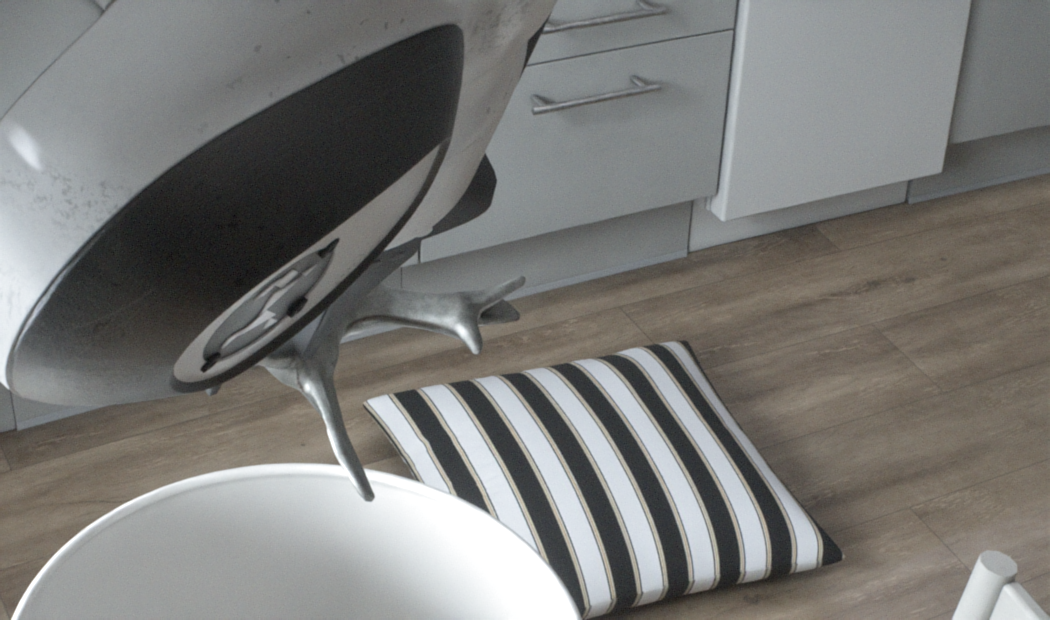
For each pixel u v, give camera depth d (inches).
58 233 12.11
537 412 93.56
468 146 16.96
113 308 12.49
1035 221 120.89
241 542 33.22
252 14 12.17
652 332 108.48
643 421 93.05
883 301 112.21
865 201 119.82
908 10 106.47
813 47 104.93
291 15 12.29
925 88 111.19
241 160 12.36
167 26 12.05
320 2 12.38
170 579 32.99
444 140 14.06
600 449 91.15
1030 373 107.16
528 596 31.72
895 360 107.45
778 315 110.44
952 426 102.80
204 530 32.70
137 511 31.50
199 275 12.55
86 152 11.99
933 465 100.01
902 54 108.50
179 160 12.11
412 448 94.66
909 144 113.61
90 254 12.16
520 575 31.67
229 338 13.75
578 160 102.99
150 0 12.04
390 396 97.59
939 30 108.65
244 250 12.63
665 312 110.13
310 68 12.65
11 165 12.06
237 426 100.26
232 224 12.48
